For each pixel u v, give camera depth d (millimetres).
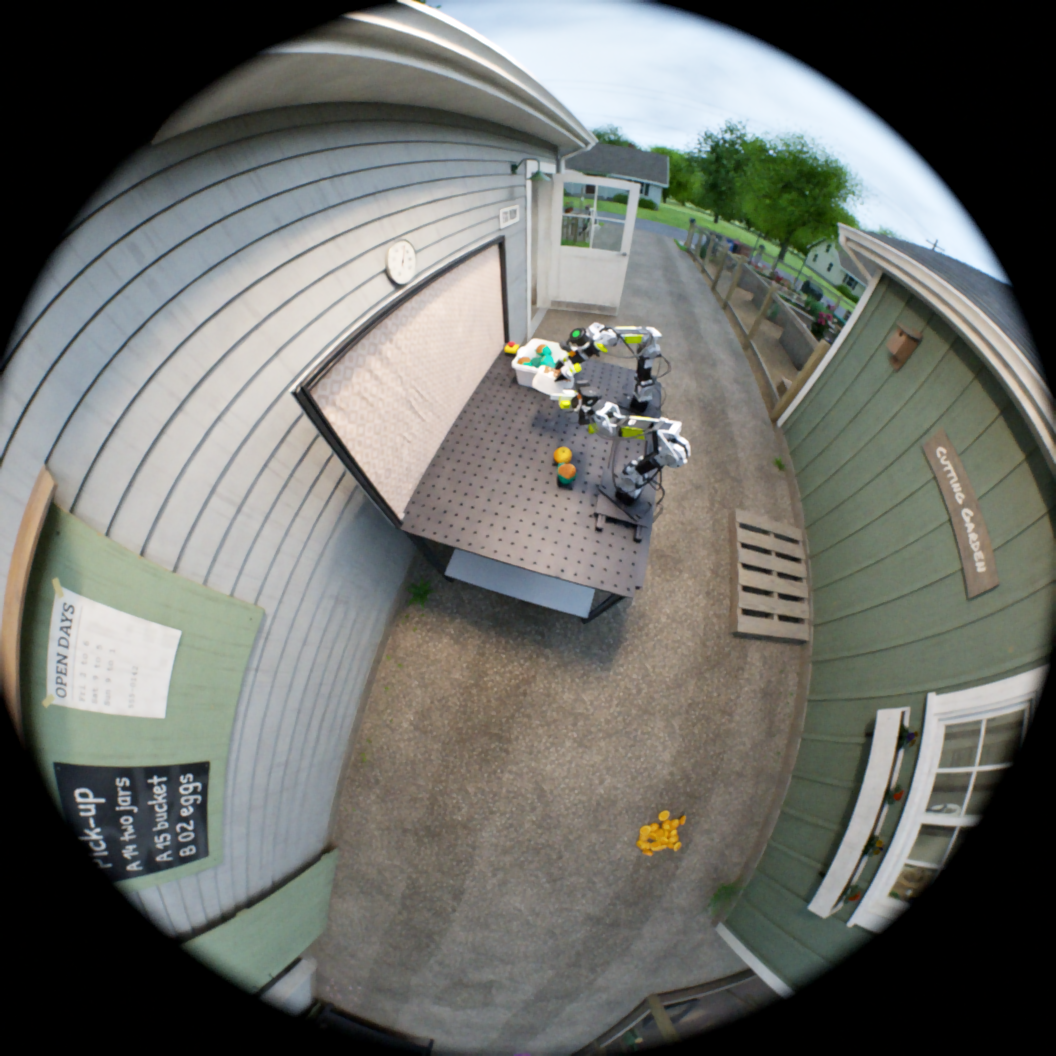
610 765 1471
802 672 1554
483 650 1820
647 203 14094
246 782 601
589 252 2787
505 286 1361
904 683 617
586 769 1468
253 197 243
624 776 1429
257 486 717
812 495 1959
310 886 658
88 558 182
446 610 1934
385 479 1045
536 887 1044
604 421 954
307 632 1063
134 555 316
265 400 648
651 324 3571
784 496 2294
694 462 2444
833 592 1501
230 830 414
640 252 5757
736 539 2005
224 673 602
